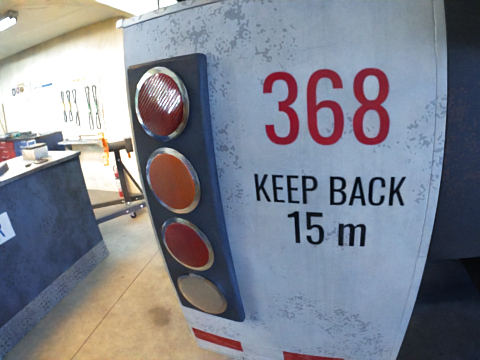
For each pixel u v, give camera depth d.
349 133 0.316
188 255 0.387
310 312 0.394
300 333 0.414
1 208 0.797
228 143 0.355
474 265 0.531
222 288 0.396
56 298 1.020
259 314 0.423
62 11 1.853
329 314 0.387
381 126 0.305
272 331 0.429
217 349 0.494
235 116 0.344
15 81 2.681
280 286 0.393
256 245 0.383
